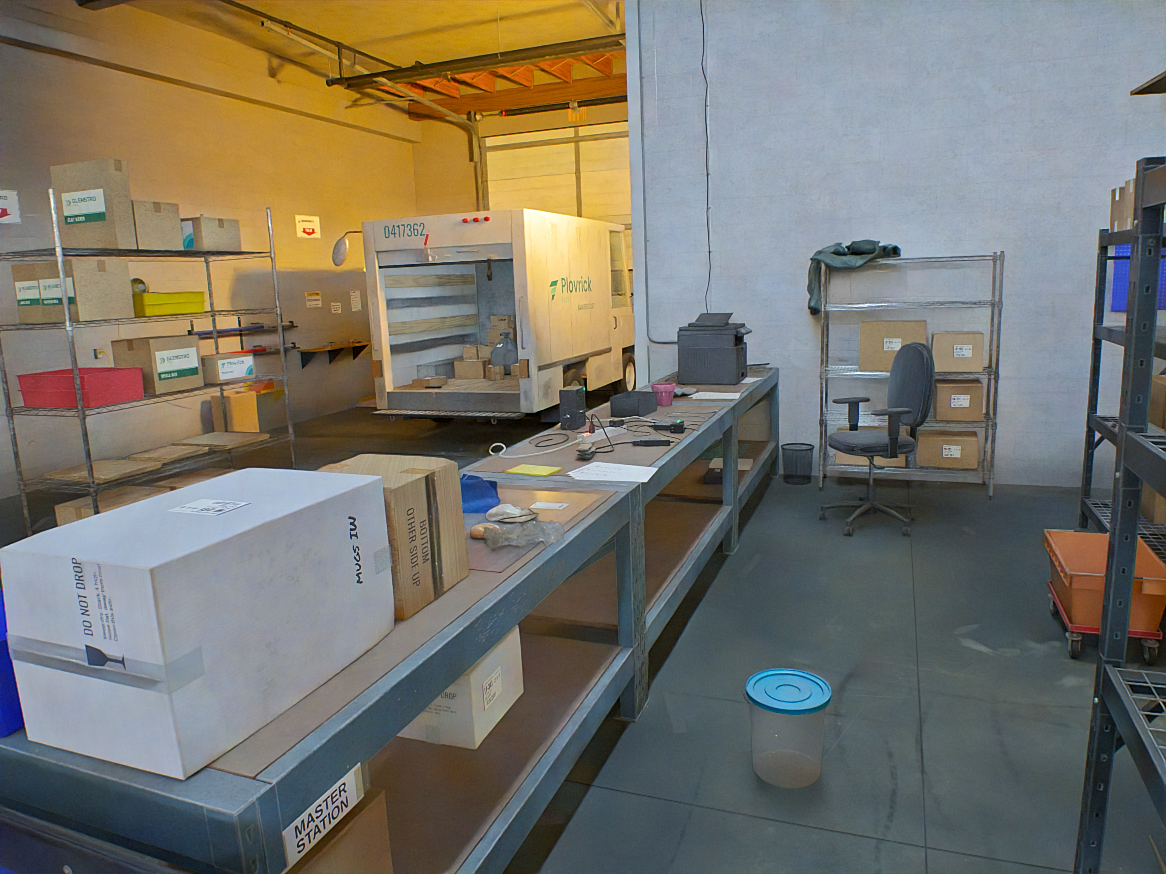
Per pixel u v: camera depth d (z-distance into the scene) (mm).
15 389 6873
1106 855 2159
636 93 6465
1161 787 1354
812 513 5495
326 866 1478
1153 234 1585
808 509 5592
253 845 1161
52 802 1289
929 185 5843
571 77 11379
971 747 2709
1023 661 3289
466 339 10431
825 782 2563
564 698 2579
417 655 1613
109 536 1304
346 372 11203
